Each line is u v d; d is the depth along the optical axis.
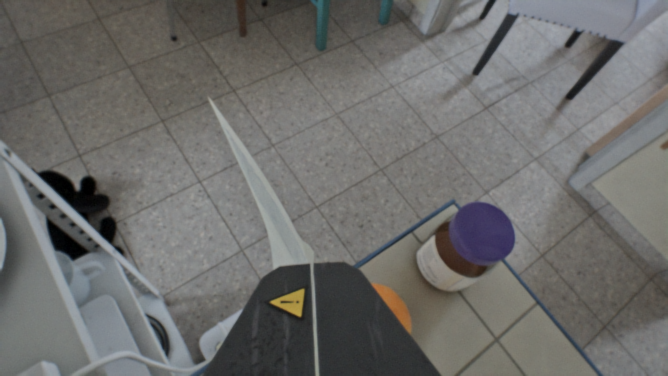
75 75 1.604
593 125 1.866
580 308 1.456
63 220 0.694
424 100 1.794
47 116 1.507
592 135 1.838
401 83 1.820
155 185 1.444
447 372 0.421
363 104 1.737
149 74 1.655
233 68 1.728
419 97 1.798
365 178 1.575
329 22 1.931
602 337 1.419
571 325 1.423
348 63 1.831
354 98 1.745
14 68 1.580
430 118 1.753
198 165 1.502
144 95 1.606
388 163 1.620
